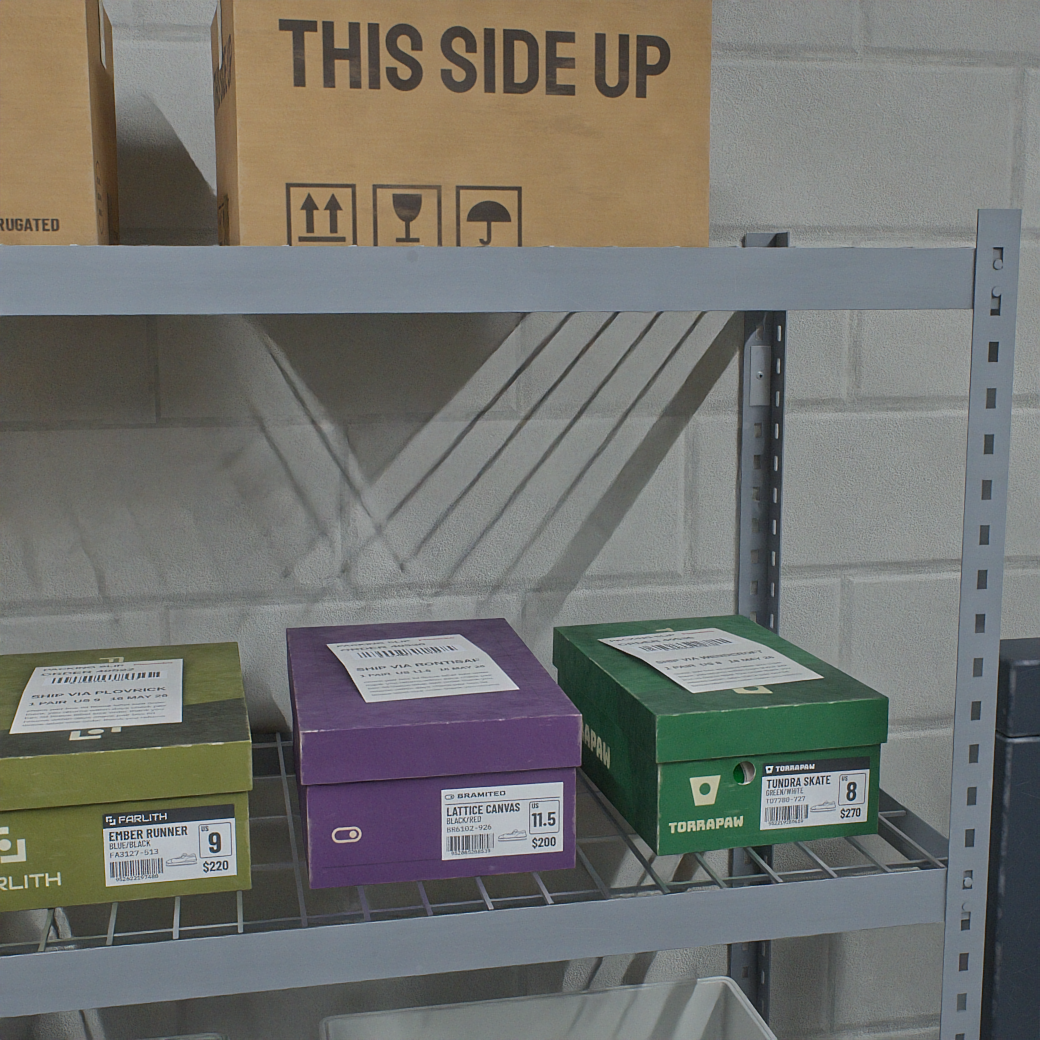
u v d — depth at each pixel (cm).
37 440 152.8
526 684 130.2
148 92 149.7
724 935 120.2
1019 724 142.8
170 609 158.5
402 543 162.8
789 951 181.2
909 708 179.5
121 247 101.8
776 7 162.3
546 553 166.5
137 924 163.2
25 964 108.3
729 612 172.4
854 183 167.4
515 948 116.5
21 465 152.8
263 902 165.9
